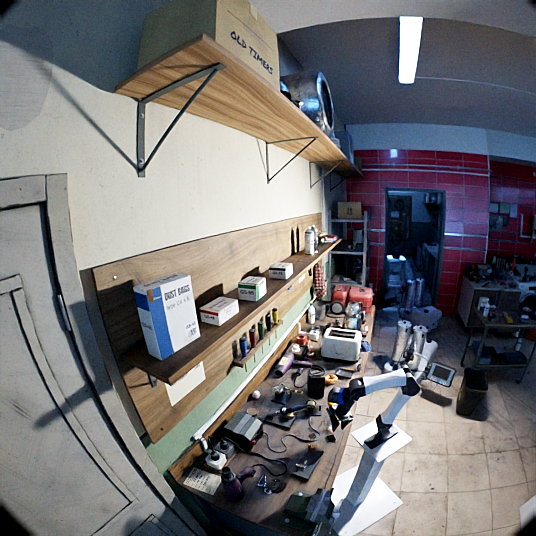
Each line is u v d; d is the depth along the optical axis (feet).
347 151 7.823
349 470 4.805
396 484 4.071
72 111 1.402
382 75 6.484
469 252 11.351
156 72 1.529
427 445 4.994
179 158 2.672
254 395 4.333
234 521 2.780
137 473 1.907
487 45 3.113
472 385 6.143
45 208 1.312
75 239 1.654
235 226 3.874
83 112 1.501
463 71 4.845
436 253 15.961
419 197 25.712
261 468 2.847
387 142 12.053
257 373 4.713
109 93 1.678
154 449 2.324
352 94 8.420
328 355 5.464
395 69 5.913
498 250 13.984
